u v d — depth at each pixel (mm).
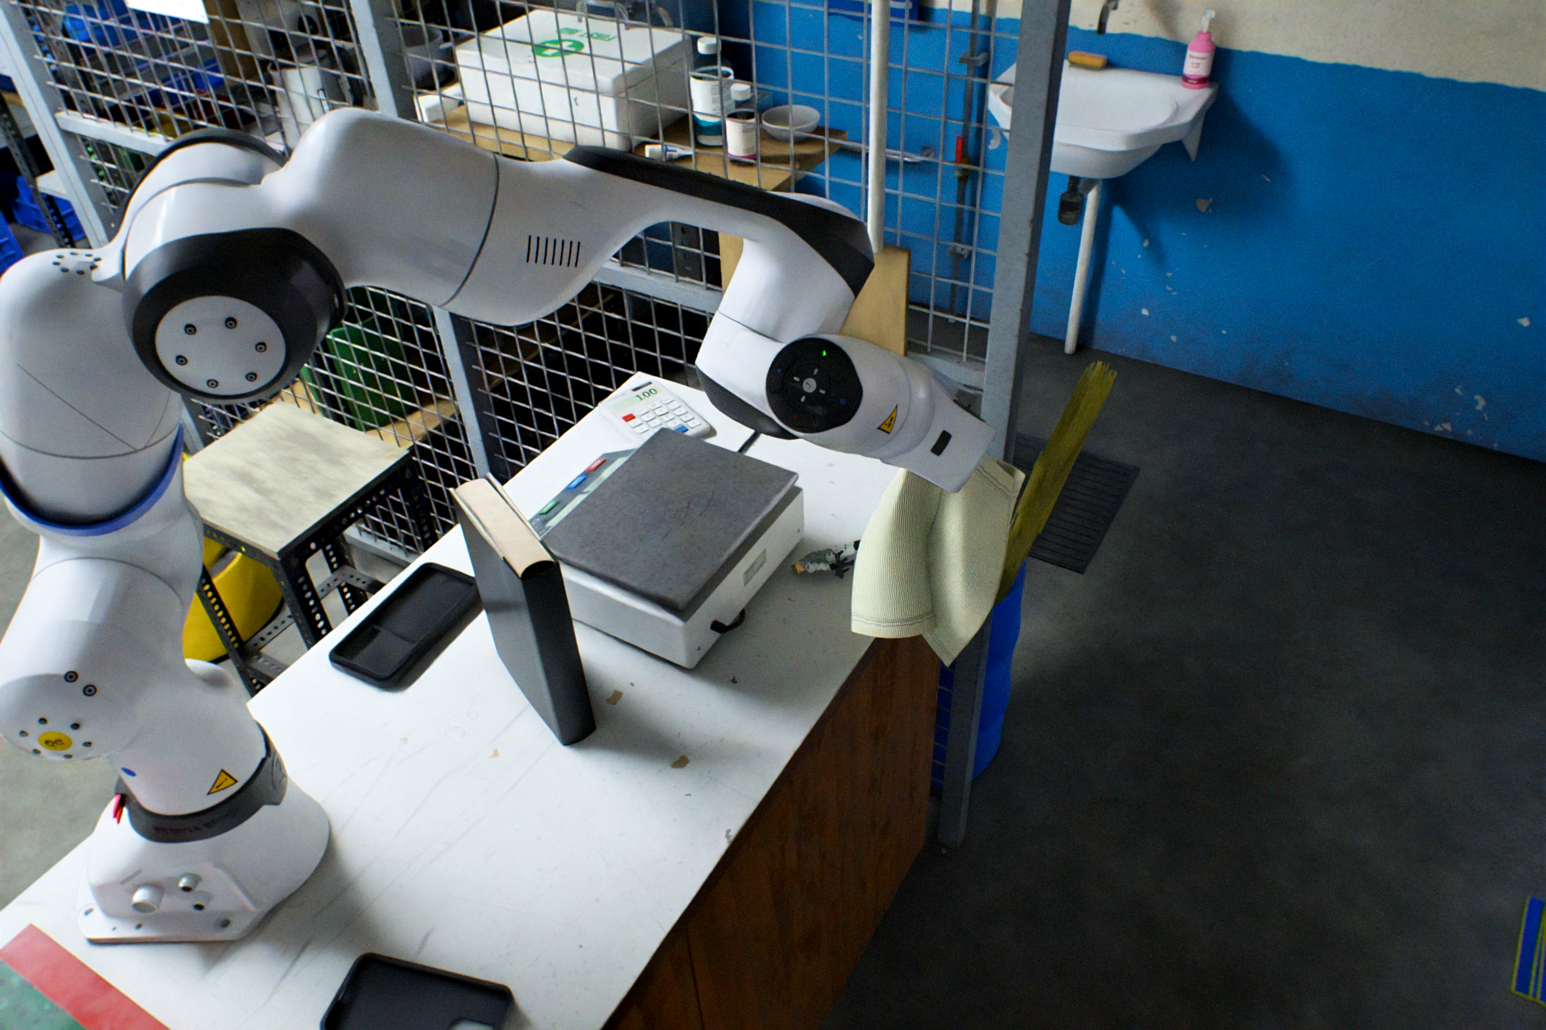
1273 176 2821
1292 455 2952
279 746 1191
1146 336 3257
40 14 2165
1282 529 2739
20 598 2719
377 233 695
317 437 2154
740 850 1198
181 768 927
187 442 2803
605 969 991
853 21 3157
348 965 1002
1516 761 2207
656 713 1206
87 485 741
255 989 989
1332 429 3029
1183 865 2064
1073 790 2196
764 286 861
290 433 2167
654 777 1144
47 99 2218
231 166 709
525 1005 969
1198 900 2011
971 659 1763
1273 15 2614
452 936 1020
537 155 1659
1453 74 2500
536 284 751
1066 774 2225
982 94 3087
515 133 1704
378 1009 967
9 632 800
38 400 699
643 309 3442
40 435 712
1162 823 2133
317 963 1005
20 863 2159
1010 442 1495
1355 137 2674
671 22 2925
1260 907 1996
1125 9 2772
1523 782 2170
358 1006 970
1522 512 2751
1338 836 2097
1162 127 2570
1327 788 2177
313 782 1154
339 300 694
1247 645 2461
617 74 1569
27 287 680
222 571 2472
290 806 1050
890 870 1852
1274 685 2374
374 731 1202
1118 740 2282
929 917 2006
